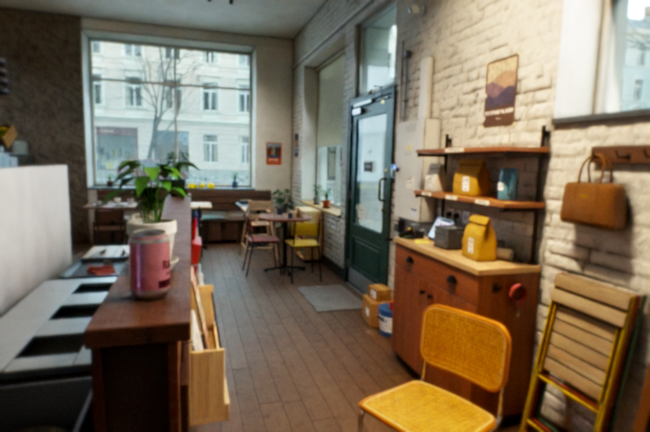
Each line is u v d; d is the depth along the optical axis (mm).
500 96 2735
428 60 3470
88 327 624
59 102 7151
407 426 1718
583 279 2132
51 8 6766
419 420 1755
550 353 2200
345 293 4990
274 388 2886
